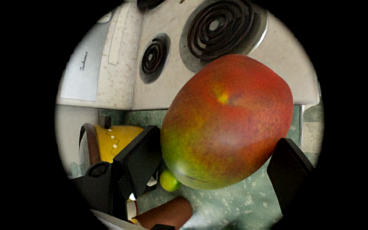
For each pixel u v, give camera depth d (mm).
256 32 204
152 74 414
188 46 298
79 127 412
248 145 58
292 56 169
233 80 63
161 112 365
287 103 70
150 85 419
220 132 54
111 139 268
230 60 79
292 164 55
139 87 469
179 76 330
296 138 162
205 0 279
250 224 191
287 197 53
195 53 282
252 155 62
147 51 426
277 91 68
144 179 70
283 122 68
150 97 415
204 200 256
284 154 64
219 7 245
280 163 67
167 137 63
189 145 53
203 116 55
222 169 56
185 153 54
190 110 59
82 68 349
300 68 162
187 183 66
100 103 408
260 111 61
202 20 288
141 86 459
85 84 363
